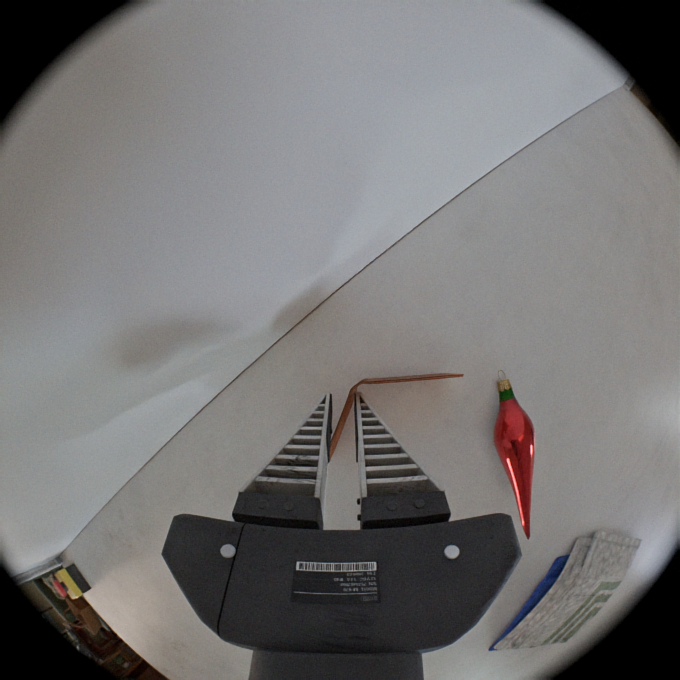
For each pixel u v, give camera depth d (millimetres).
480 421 208
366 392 224
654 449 162
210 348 160
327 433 151
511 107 124
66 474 124
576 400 193
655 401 169
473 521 83
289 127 69
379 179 128
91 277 61
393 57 58
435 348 219
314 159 89
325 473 137
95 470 160
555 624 132
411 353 222
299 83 55
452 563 69
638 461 167
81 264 55
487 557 68
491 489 200
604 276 196
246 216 93
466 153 158
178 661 222
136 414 151
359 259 209
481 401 209
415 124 101
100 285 66
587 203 203
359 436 145
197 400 217
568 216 207
